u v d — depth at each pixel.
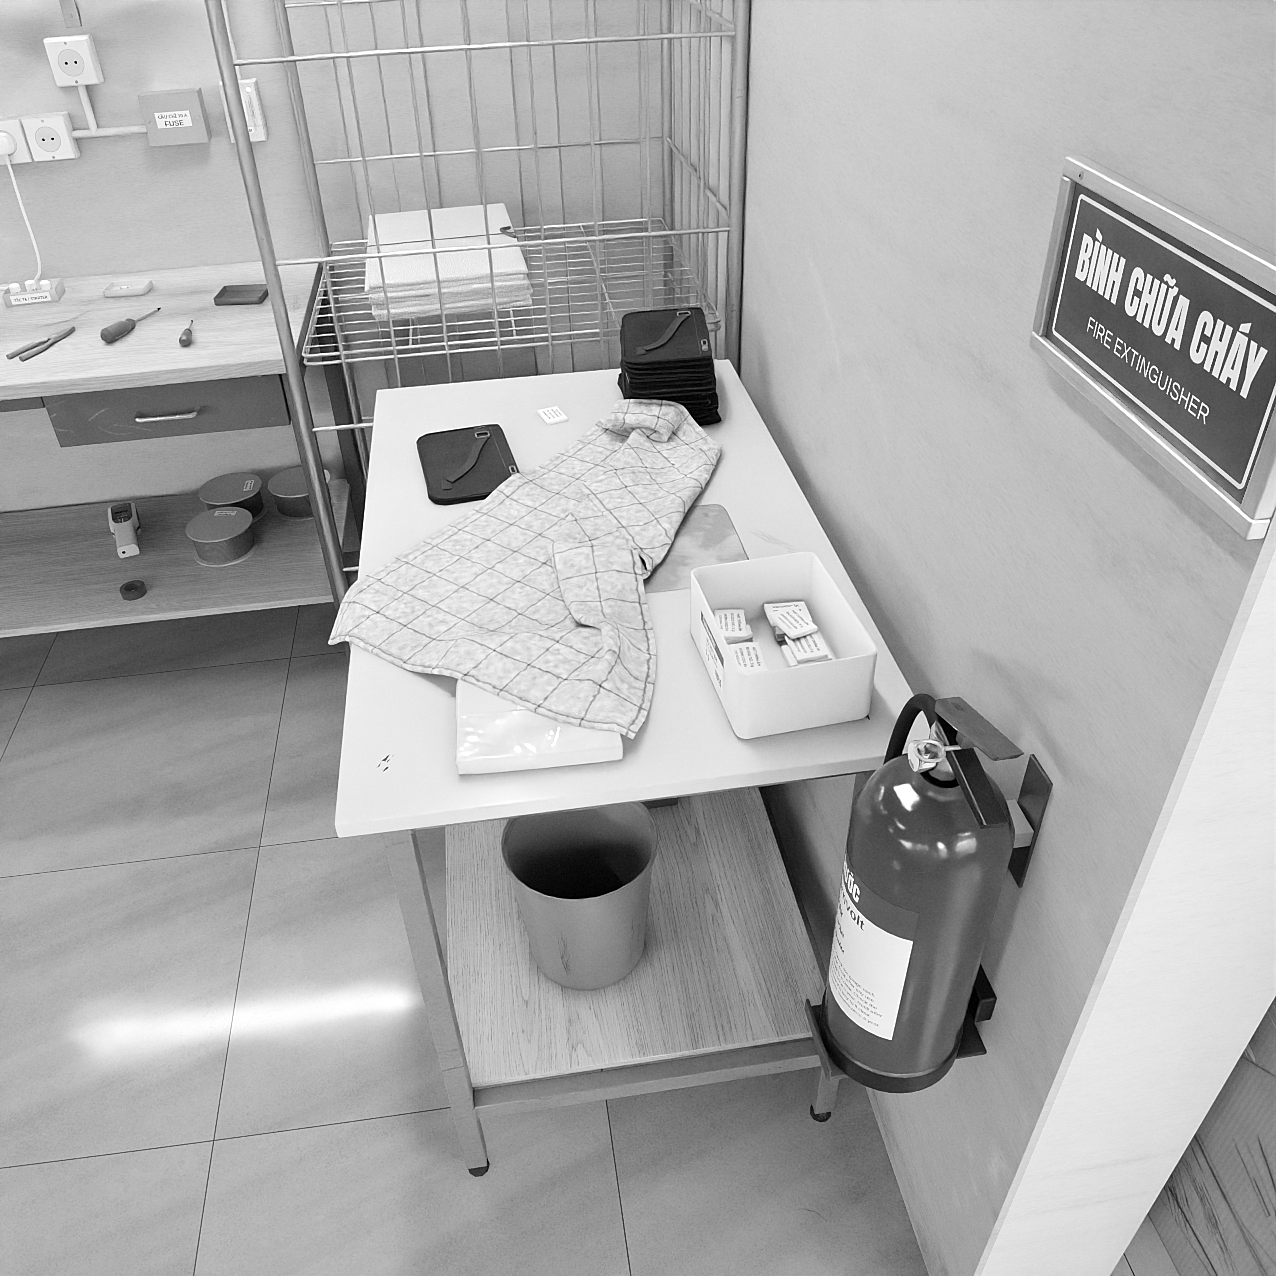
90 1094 1.681
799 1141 1.598
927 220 1.076
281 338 1.811
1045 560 0.916
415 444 1.689
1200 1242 1.365
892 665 1.225
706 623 1.184
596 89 2.334
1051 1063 1.005
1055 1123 1.058
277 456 2.735
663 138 2.351
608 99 2.350
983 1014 1.129
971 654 1.092
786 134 1.519
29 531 2.604
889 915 0.970
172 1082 1.696
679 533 1.460
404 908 1.192
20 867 2.061
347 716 1.179
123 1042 1.755
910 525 1.220
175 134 2.219
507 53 2.265
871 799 0.963
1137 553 0.777
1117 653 0.819
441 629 1.294
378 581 1.379
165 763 2.286
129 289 2.273
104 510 2.674
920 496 1.181
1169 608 0.746
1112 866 0.859
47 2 2.081
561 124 2.366
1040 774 0.960
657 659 1.245
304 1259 1.478
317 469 1.965
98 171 2.279
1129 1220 1.242
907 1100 1.458
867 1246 1.474
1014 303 0.918
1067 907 0.943
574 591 1.325
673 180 2.337
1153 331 0.713
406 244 2.112
